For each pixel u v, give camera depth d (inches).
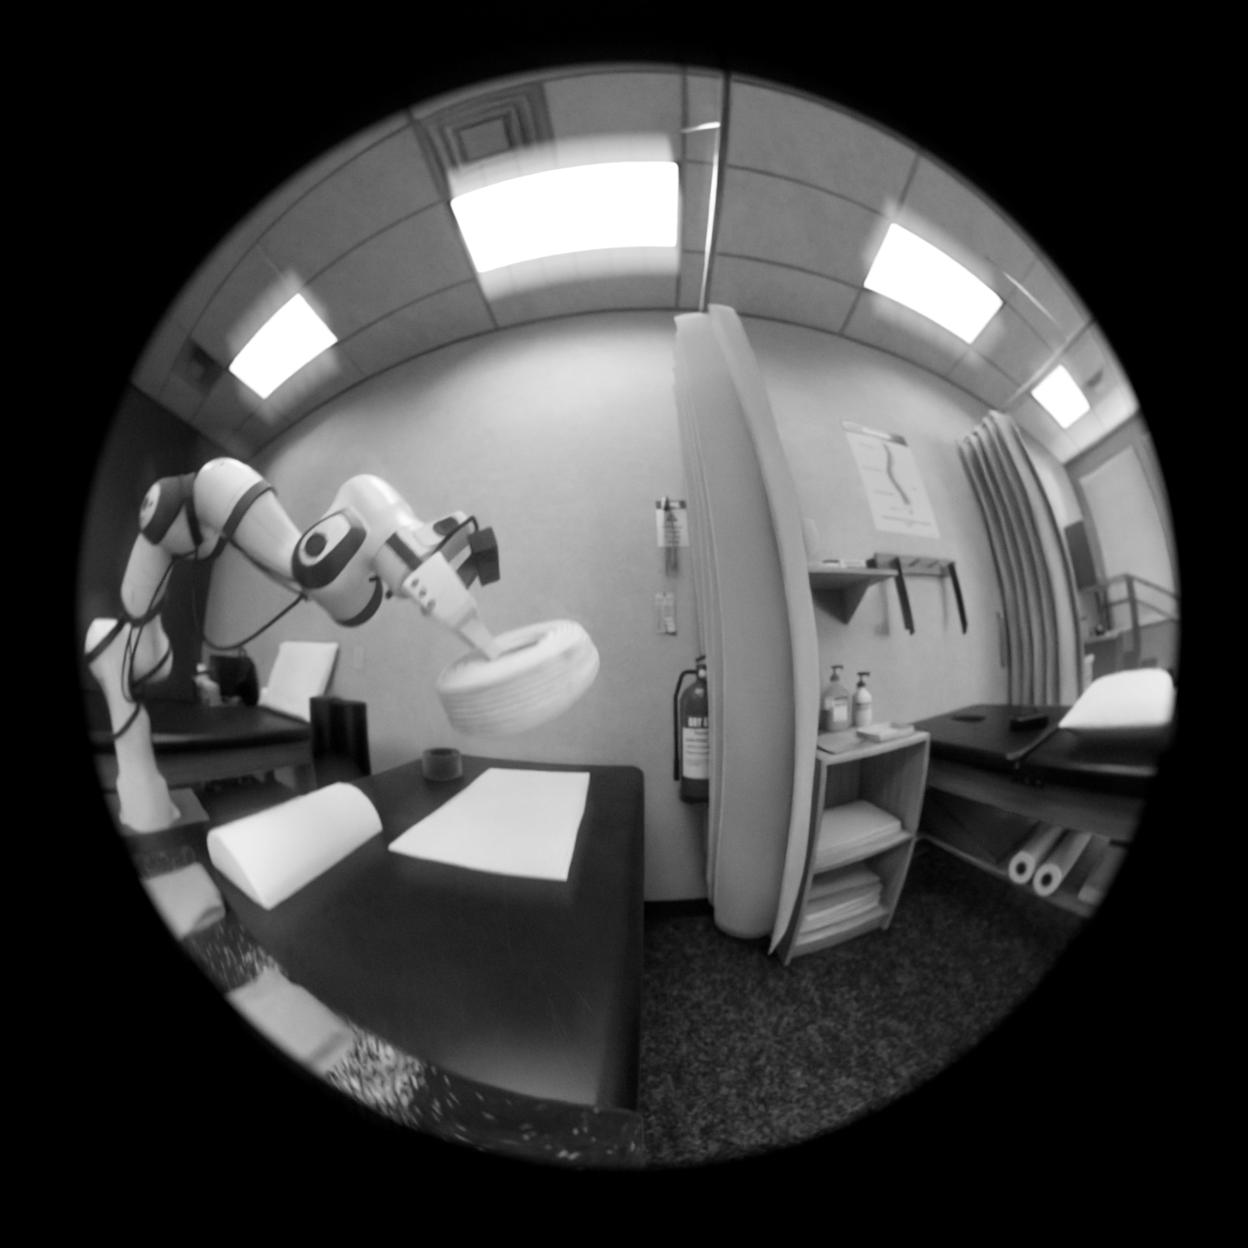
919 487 46.37
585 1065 2.77
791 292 45.89
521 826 19.53
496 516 49.08
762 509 27.40
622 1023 4.74
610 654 44.41
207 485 6.04
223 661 37.40
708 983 21.68
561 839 18.13
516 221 30.75
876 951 17.88
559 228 34.96
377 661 46.20
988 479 39.80
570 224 32.66
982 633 40.57
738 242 35.29
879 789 33.22
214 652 51.09
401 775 26.17
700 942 29.98
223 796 20.12
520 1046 3.18
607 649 44.55
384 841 13.75
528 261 41.22
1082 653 17.99
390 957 5.31
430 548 12.62
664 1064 9.69
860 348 54.29
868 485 46.81
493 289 46.63
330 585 10.20
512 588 46.80
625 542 47.01
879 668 41.59
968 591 42.25
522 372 55.27
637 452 49.65
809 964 20.64
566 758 42.28
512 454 51.12
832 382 51.62
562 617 45.64
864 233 21.51
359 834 12.71
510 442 51.67
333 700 33.52
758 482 27.91
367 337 47.40
